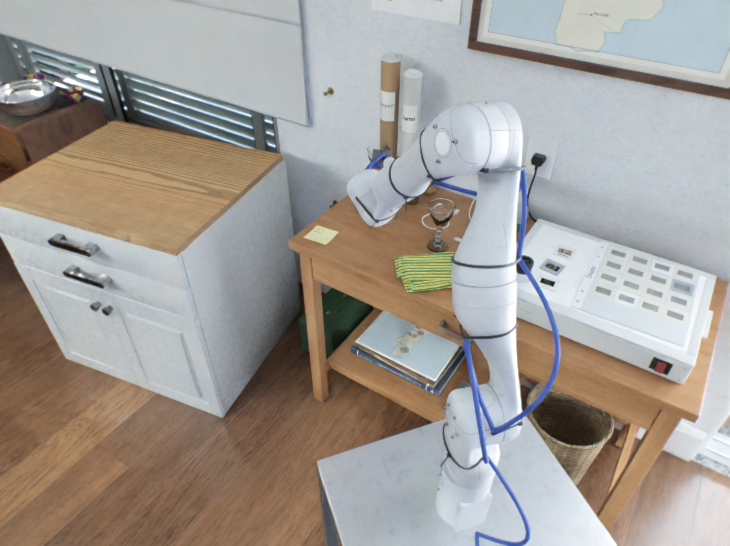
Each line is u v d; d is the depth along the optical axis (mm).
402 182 823
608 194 1513
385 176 866
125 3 2166
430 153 718
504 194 720
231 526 1686
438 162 701
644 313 1230
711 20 1162
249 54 1943
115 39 2330
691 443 1808
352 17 1658
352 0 1627
